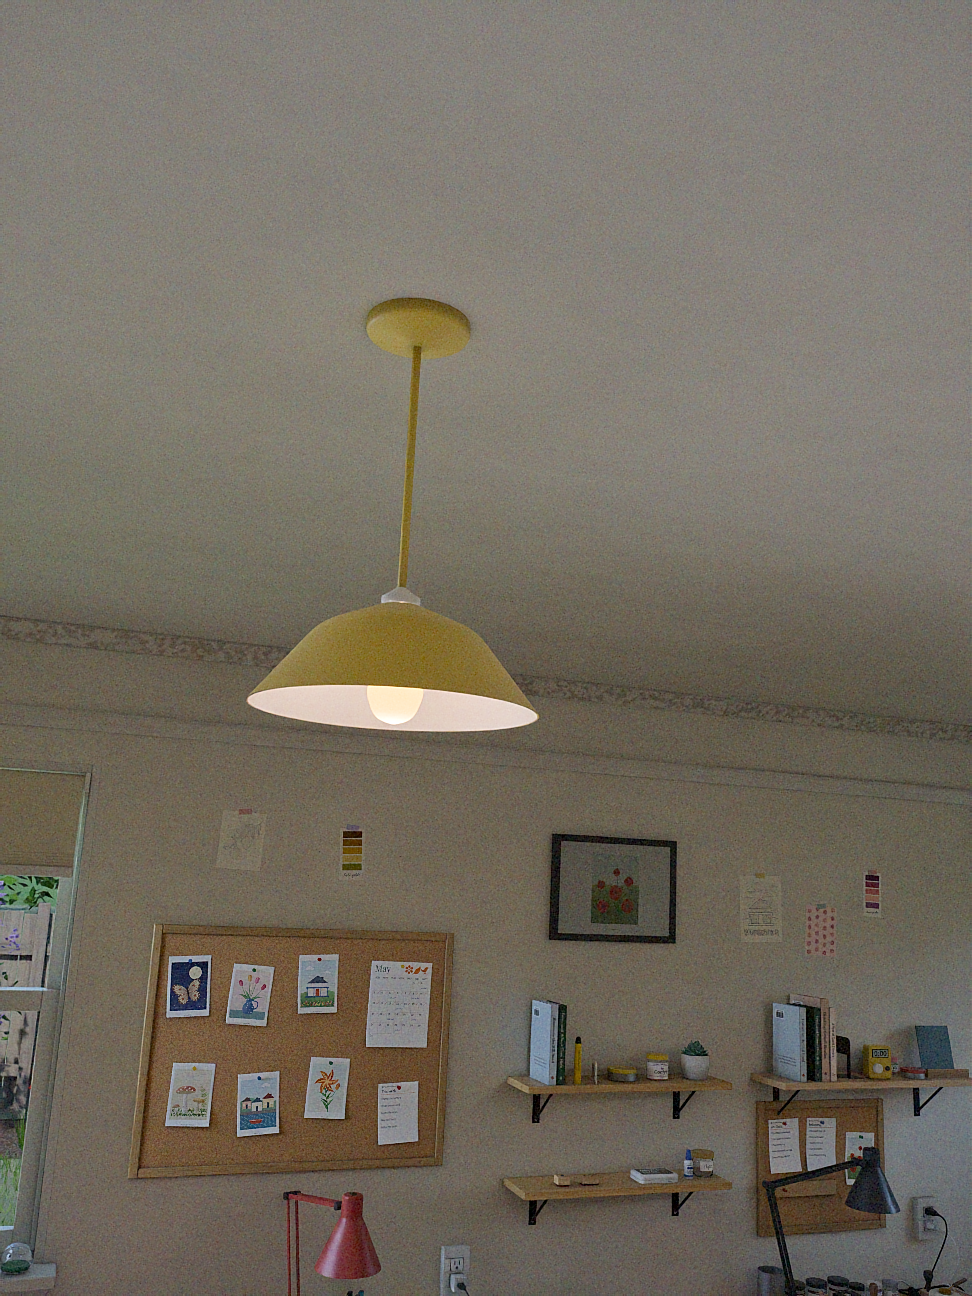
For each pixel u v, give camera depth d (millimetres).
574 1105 3152
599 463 1629
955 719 3716
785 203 1000
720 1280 3210
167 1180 2757
